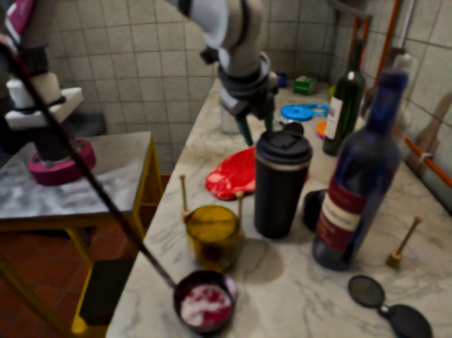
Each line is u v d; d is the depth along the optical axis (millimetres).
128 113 1584
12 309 1160
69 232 997
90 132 1485
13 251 1473
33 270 1363
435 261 382
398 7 642
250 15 234
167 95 1494
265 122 462
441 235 428
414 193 533
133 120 1611
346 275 373
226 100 349
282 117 895
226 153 687
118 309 334
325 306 334
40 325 1103
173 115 1568
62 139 220
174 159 1760
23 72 188
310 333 304
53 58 1402
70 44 1348
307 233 449
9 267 613
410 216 473
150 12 1228
